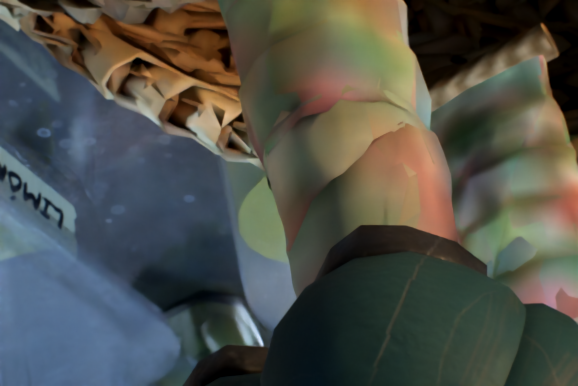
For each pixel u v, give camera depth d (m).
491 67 0.221
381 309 0.073
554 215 0.200
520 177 0.204
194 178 0.620
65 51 0.245
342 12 0.160
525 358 0.073
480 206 0.205
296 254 0.151
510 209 0.201
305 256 0.149
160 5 0.185
